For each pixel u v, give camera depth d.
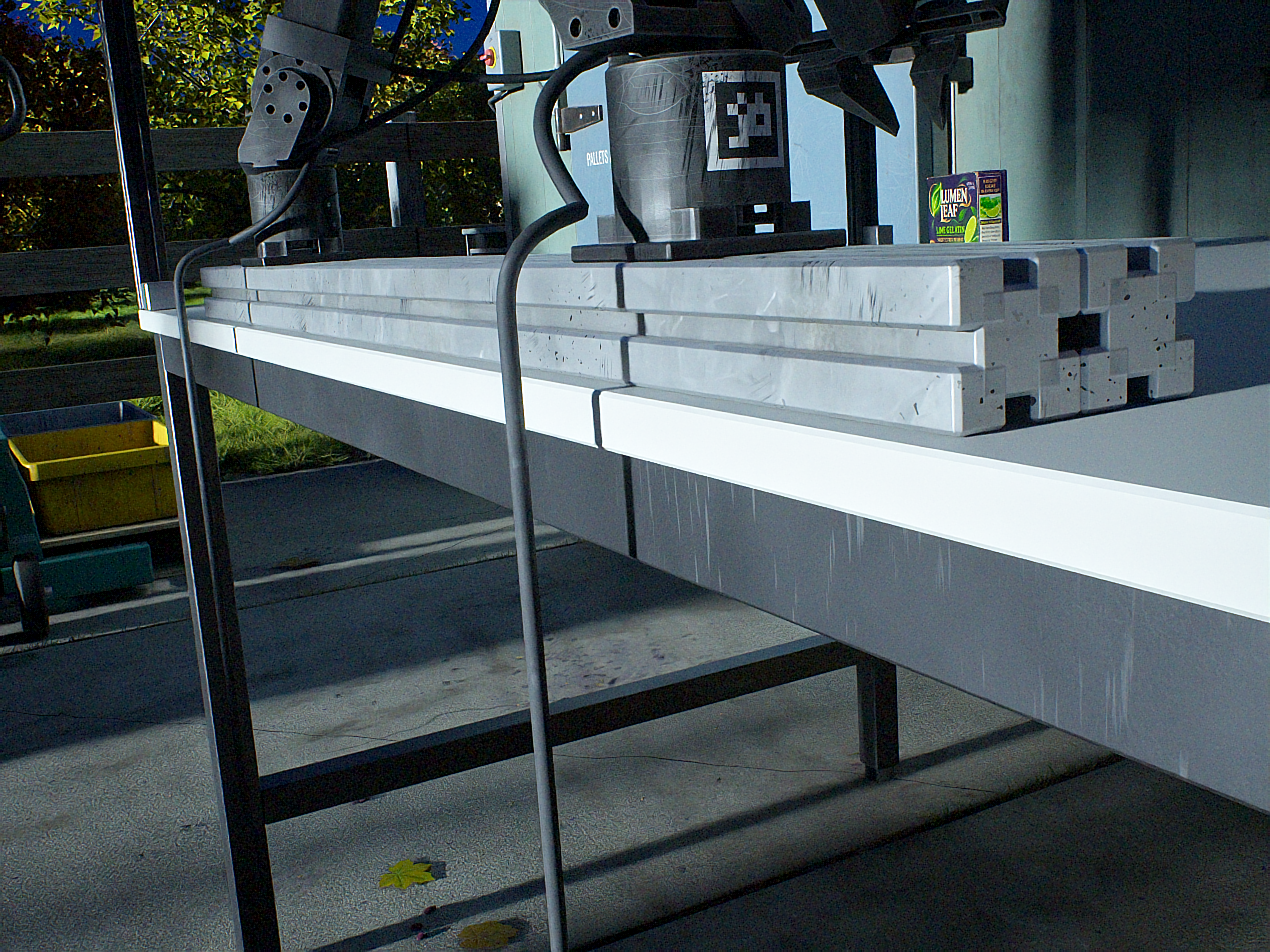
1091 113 2.050
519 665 2.384
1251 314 0.522
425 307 0.613
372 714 2.189
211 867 1.686
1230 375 0.363
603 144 3.295
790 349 0.354
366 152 4.713
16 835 1.820
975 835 1.631
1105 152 2.037
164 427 3.520
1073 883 1.502
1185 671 0.245
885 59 0.876
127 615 2.896
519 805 1.805
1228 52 1.826
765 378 0.358
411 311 0.631
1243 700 0.235
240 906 1.385
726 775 1.855
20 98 2.517
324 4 0.860
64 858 1.740
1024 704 0.284
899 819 1.687
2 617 2.951
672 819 1.731
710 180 0.417
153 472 3.187
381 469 4.508
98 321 15.163
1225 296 0.611
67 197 9.787
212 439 1.308
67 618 2.905
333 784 1.417
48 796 1.945
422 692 2.278
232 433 5.358
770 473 0.341
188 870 1.682
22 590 2.692
